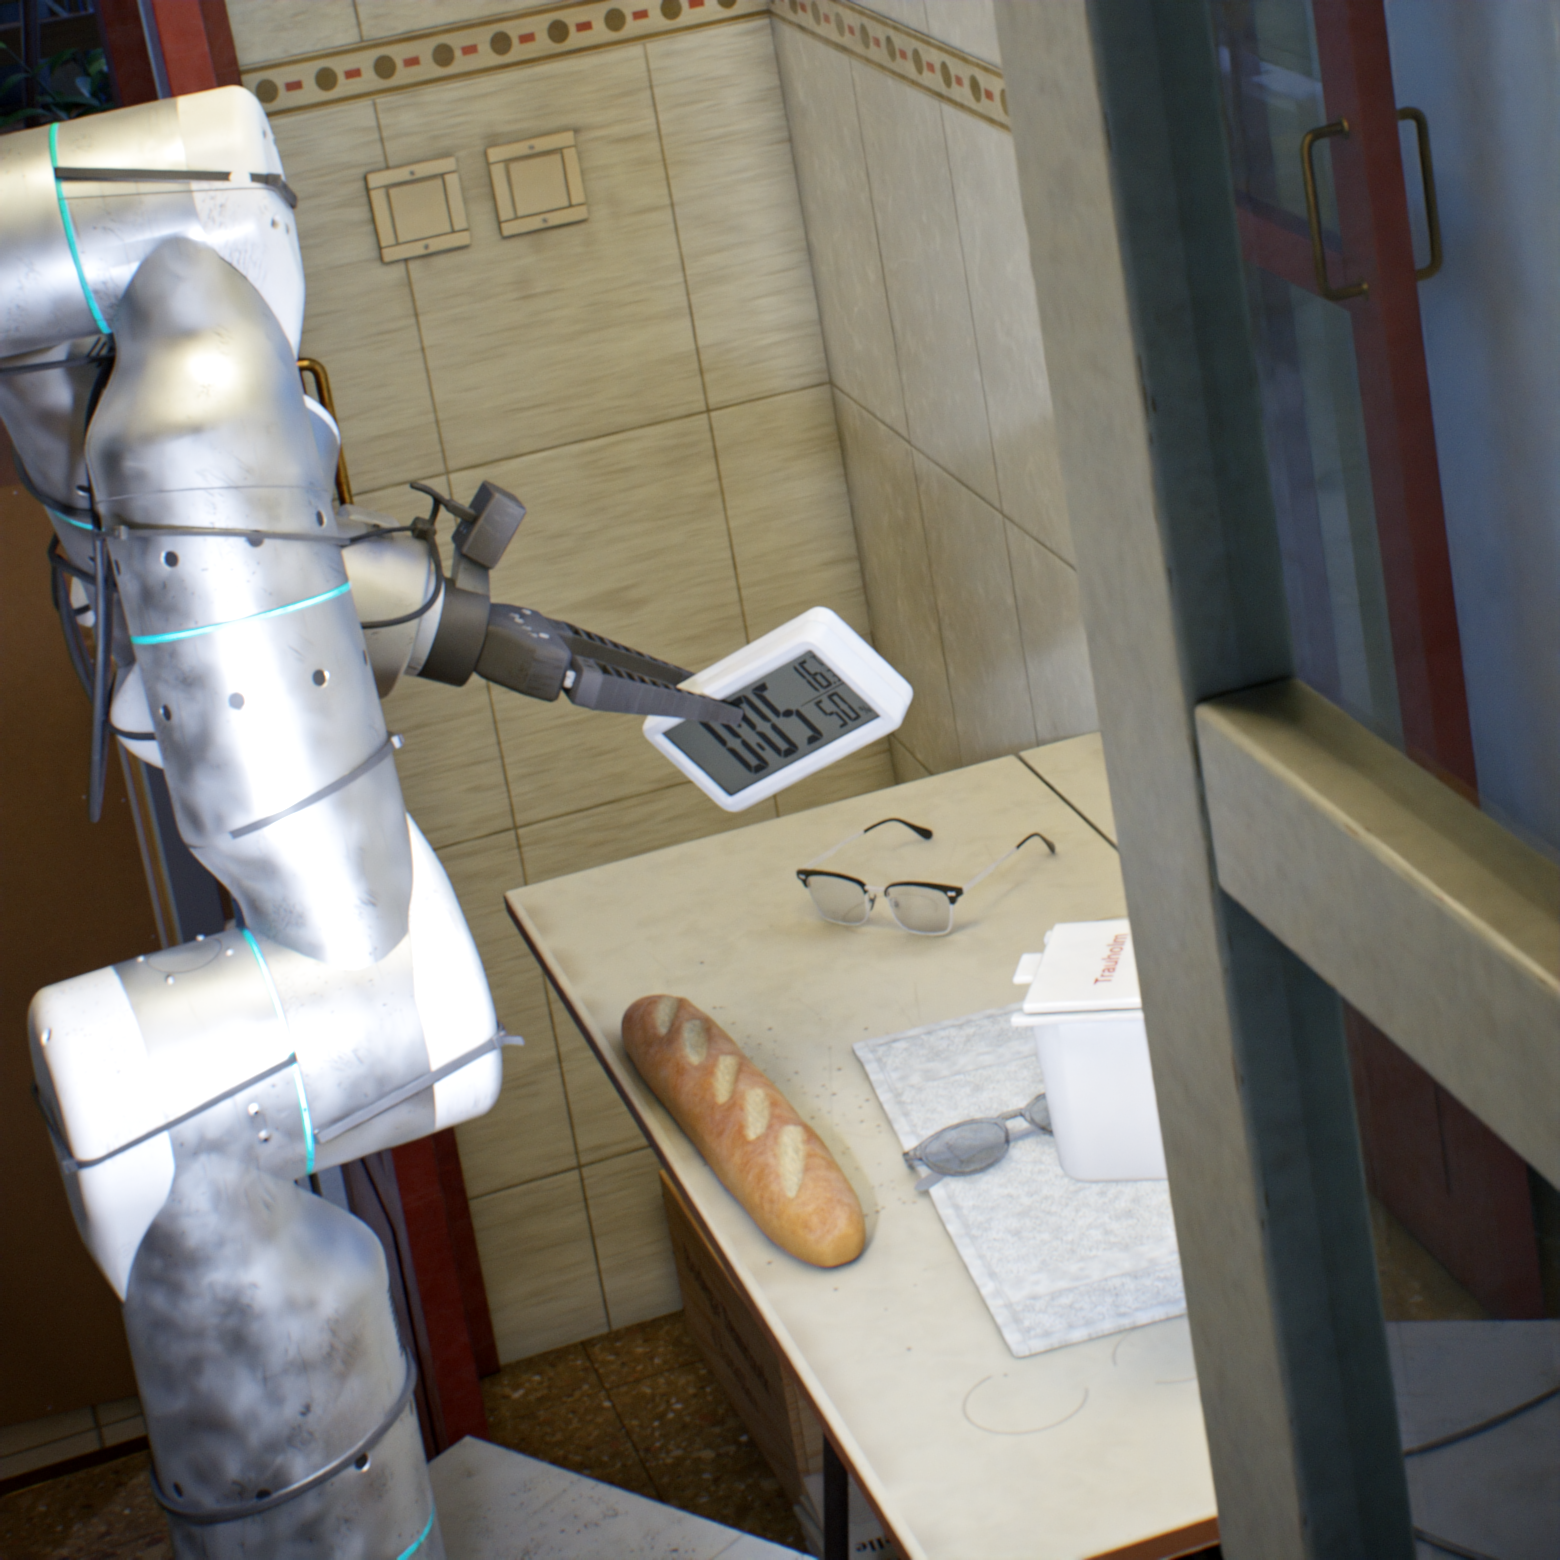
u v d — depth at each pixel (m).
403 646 2.333
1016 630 3.316
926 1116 2.524
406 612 2.331
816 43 3.502
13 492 3.668
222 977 1.850
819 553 3.774
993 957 2.748
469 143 3.578
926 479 3.483
